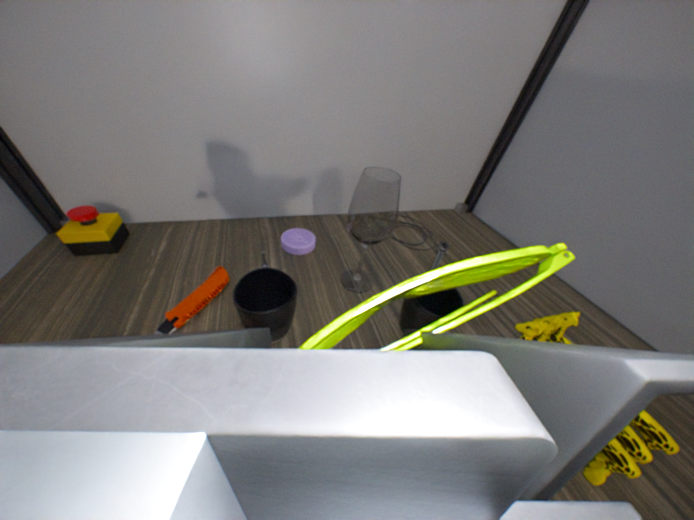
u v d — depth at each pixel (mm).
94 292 387
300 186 599
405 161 641
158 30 362
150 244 490
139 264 445
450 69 523
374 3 415
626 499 271
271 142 512
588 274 536
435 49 489
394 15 434
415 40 468
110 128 420
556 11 509
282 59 428
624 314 487
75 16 331
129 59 373
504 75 567
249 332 92
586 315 498
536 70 571
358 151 584
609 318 500
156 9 348
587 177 521
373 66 476
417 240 636
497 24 492
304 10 395
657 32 412
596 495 270
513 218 685
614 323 491
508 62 550
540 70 559
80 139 417
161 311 376
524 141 636
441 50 493
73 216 407
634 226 462
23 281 385
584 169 524
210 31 379
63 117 393
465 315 91
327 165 583
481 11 469
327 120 517
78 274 409
